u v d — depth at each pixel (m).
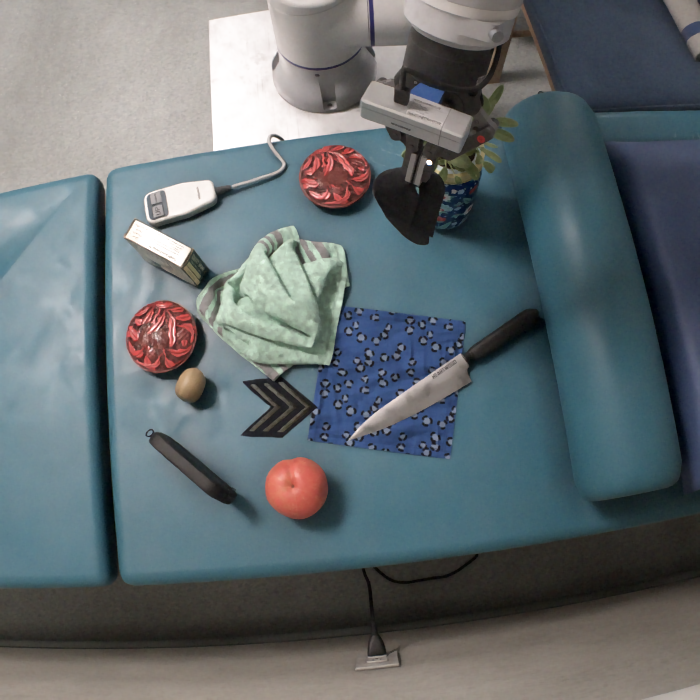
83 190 1.089
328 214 1.051
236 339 0.989
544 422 0.960
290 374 0.997
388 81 0.611
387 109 0.539
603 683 0.719
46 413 1.004
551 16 1.234
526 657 0.936
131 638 1.469
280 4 0.982
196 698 0.898
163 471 0.974
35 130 1.799
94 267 1.066
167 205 1.048
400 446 0.963
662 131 1.058
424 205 0.705
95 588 1.500
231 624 1.468
